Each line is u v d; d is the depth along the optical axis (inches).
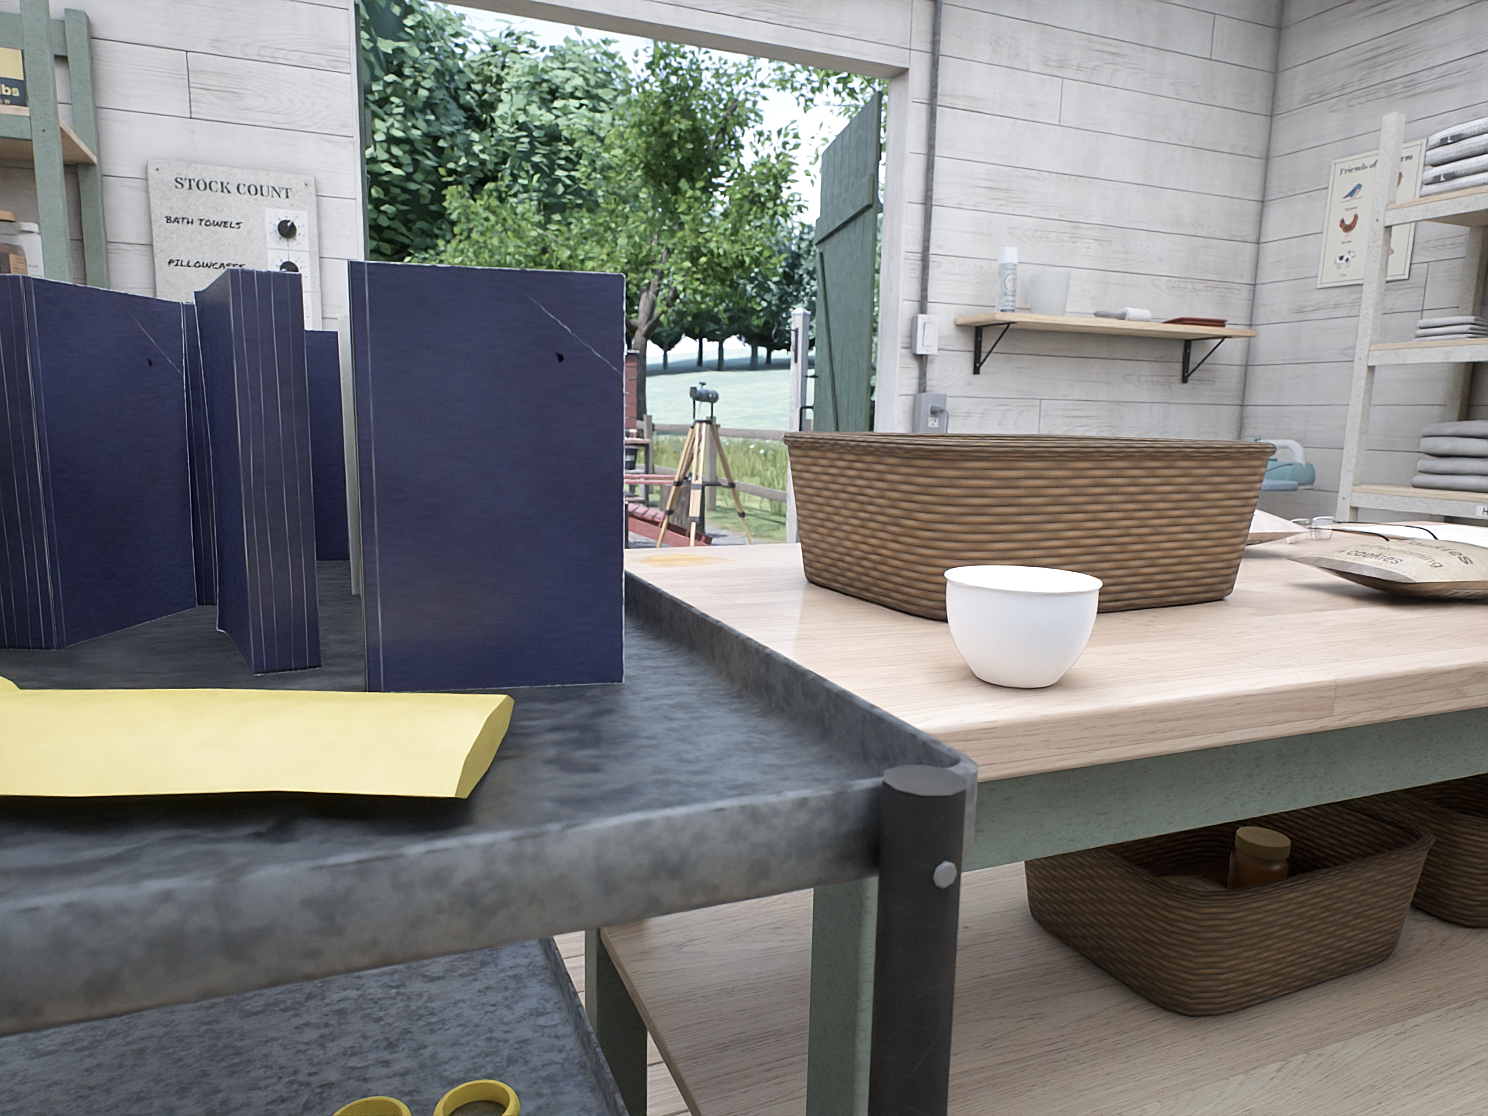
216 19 85.66
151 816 11.41
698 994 37.06
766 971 38.68
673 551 42.66
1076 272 124.53
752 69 807.50
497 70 1761.48
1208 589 32.56
